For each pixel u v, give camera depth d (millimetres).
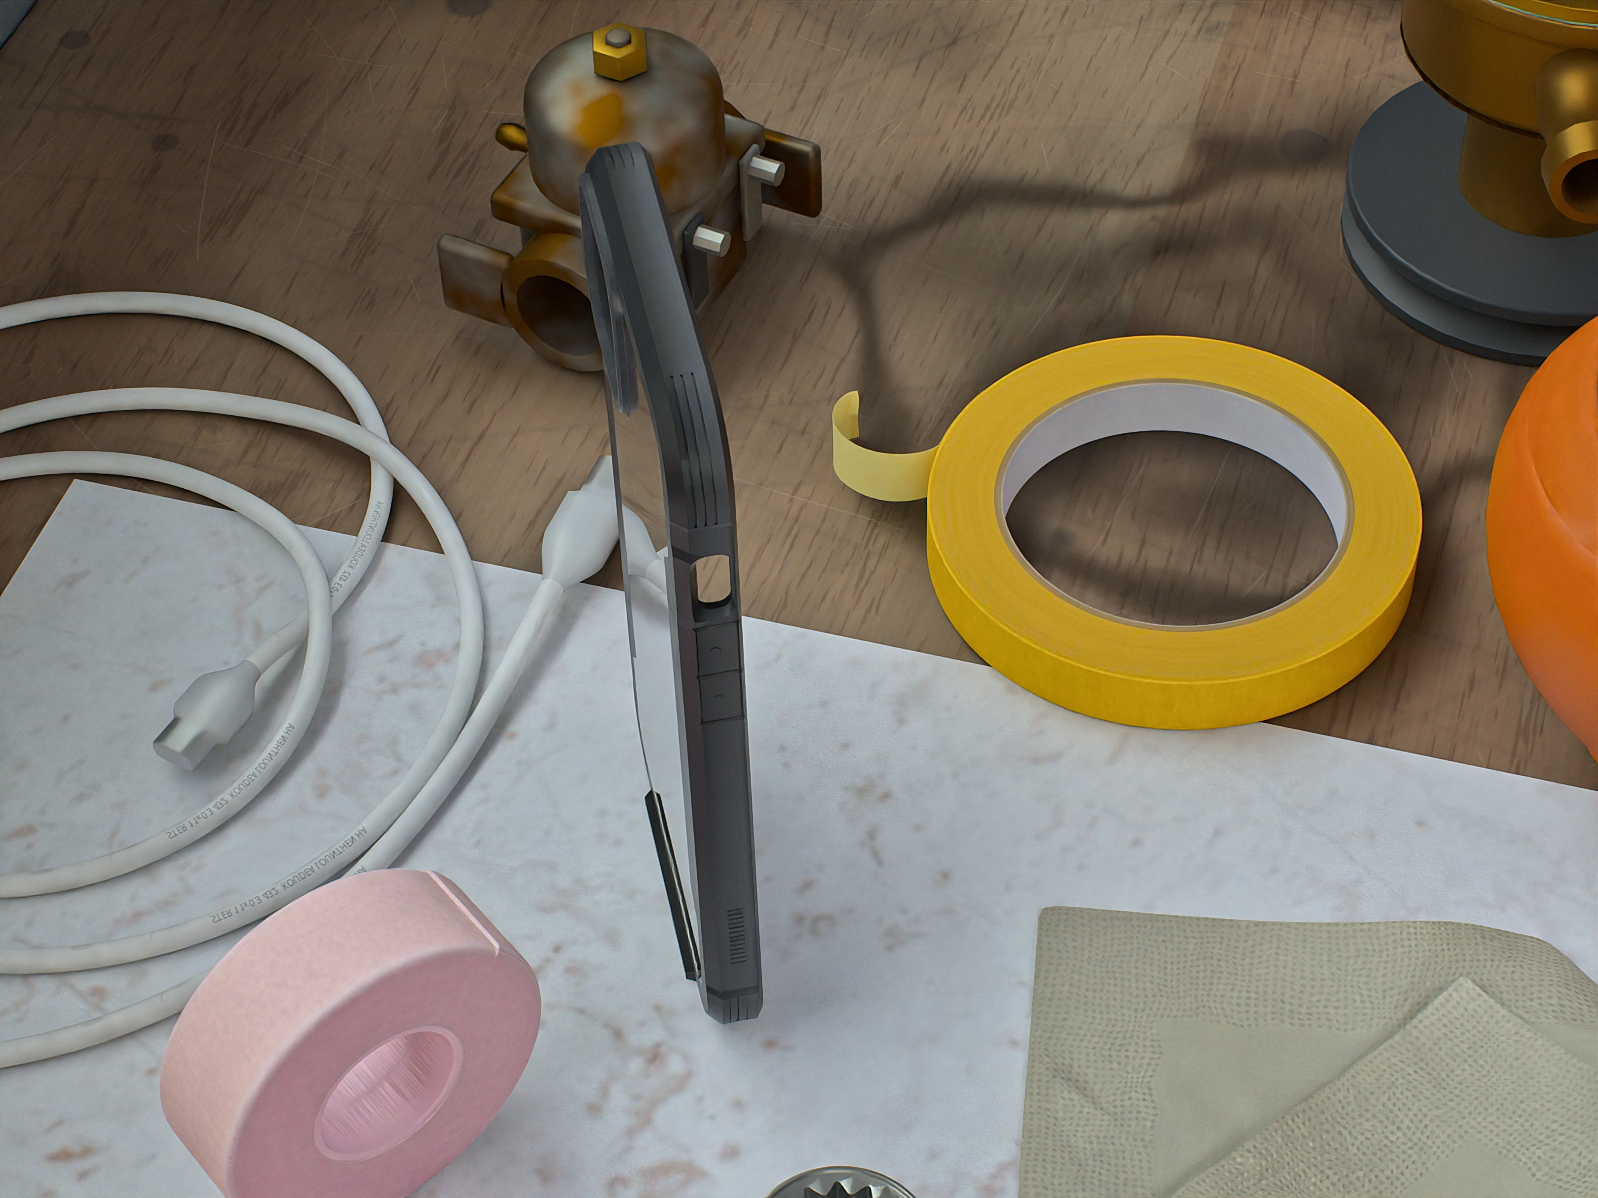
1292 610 689
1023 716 691
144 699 700
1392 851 663
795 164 781
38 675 706
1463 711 690
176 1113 579
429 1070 601
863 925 654
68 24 869
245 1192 575
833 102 837
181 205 815
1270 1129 607
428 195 815
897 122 831
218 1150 568
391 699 699
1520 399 647
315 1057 565
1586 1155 600
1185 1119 618
